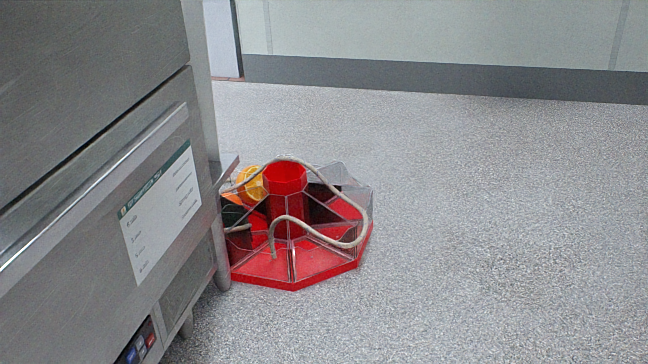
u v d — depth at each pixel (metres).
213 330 1.184
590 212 1.478
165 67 0.820
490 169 1.679
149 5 0.765
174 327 0.966
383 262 1.344
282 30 2.184
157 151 0.820
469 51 2.051
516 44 1.998
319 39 2.166
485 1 1.950
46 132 0.601
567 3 1.891
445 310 1.205
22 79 0.562
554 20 1.928
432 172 1.679
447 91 2.148
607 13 1.877
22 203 0.578
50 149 0.609
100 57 0.676
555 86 2.040
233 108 2.124
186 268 1.004
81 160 0.660
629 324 1.150
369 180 1.656
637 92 1.982
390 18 2.059
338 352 1.121
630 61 1.936
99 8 0.665
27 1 0.559
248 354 1.126
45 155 0.603
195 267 1.039
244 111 2.098
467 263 1.329
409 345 1.128
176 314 0.978
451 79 2.121
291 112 2.073
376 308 1.218
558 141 1.805
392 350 1.119
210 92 1.106
